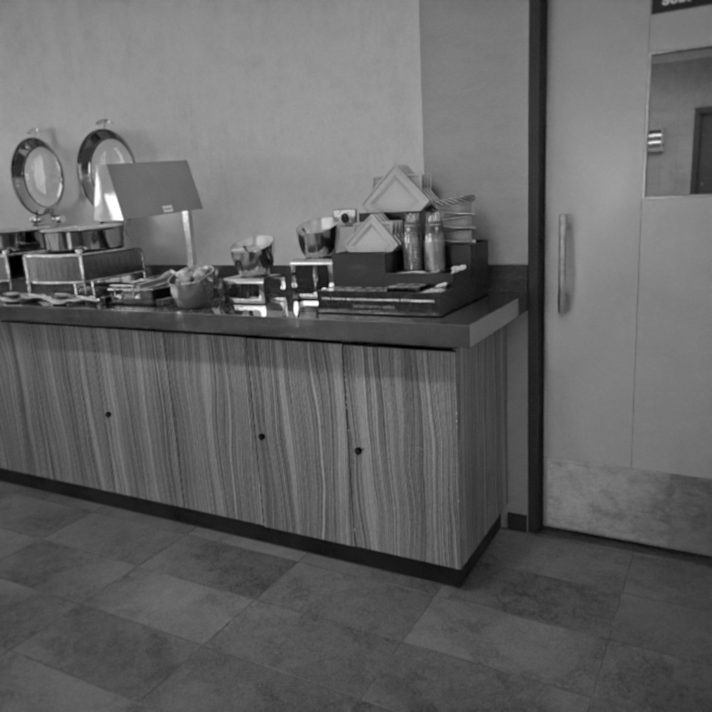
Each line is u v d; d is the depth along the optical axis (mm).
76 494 3248
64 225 3557
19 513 3134
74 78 3289
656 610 2174
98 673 2034
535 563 2474
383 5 2493
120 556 2696
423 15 2429
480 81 2387
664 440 2427
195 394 2661
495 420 2498
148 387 2776
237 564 2584
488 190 2460
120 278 3425
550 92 2343
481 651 2028
